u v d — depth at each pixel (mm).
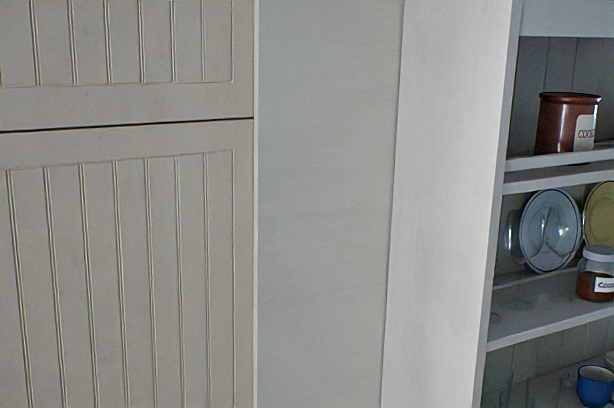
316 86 1179
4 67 929
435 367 1273
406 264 1311
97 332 1095
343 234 1289
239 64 1116
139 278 1112
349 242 1301
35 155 978
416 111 1232
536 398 1577
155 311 1142
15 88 942
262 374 1272
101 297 1084
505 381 1622
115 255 1080
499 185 1099
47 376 1068
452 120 1155
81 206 1034
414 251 1285
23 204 985
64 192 1013
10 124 950
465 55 1111
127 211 1073
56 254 1029
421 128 1226
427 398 1305
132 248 1093
